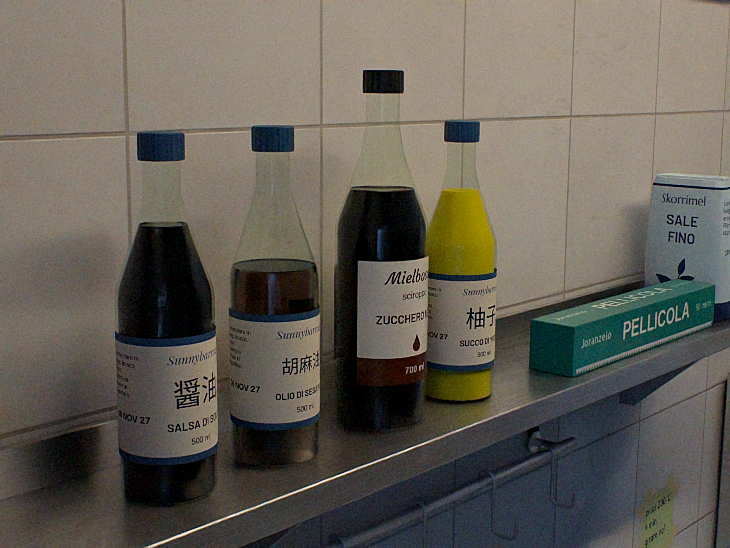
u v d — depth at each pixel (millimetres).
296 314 785
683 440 1557
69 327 774
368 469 814
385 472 830
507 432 949
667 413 1507
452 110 1069
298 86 911
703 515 1642
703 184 1282
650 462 1487
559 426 1295
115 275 798
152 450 720
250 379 791
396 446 853
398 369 876
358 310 870
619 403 1399
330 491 786
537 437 1248
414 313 876
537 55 1166
